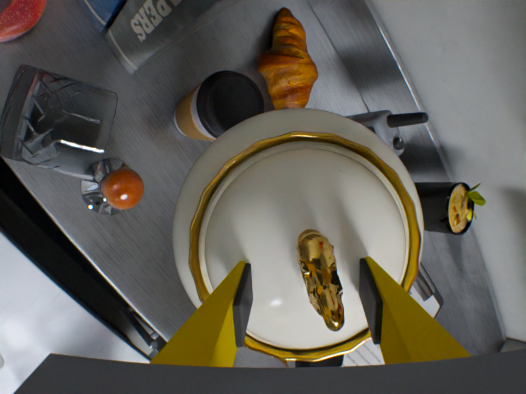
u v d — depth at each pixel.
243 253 0.137
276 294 0.135
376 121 0.450
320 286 0.110
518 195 0.504
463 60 0.438
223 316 0.099
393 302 0.100
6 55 0.342
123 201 0.329
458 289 0.732
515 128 0.443
